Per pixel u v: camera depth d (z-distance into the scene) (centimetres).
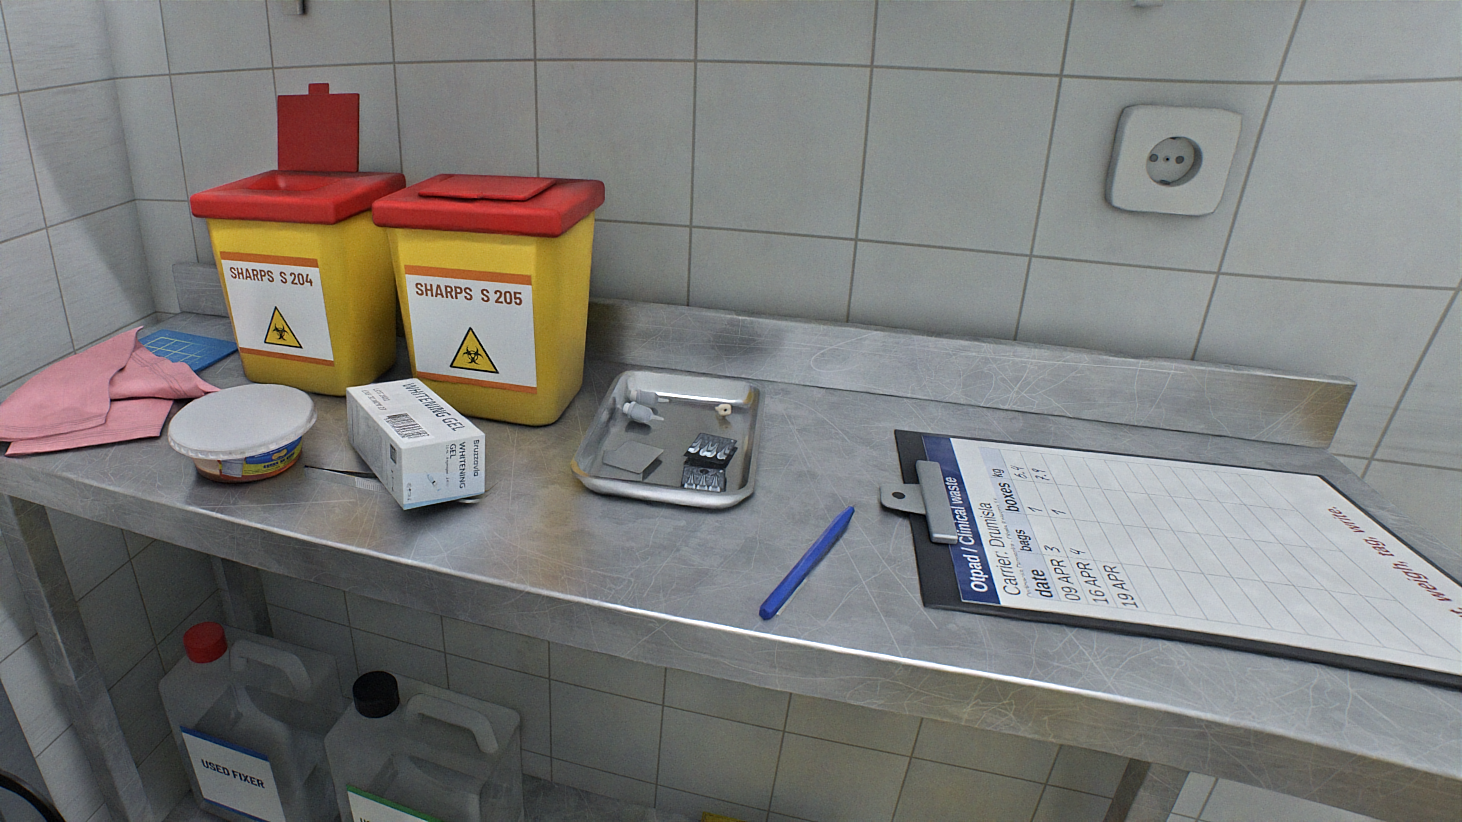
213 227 71.4
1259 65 55.3
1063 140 62.0
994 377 67.7
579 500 58.3
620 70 73.1
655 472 61.3
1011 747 84.6
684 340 76.9
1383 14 52.1
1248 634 41.4
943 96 64.2
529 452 64.8
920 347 69.1
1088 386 64.9
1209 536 49.6
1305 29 53.7
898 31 63.6
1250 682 38.9
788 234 73.3
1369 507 52.6
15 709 89.2
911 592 47.3
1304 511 51.6
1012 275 67.4
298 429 61.5
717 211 74.9
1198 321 63.0
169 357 84.1
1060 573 47.2
